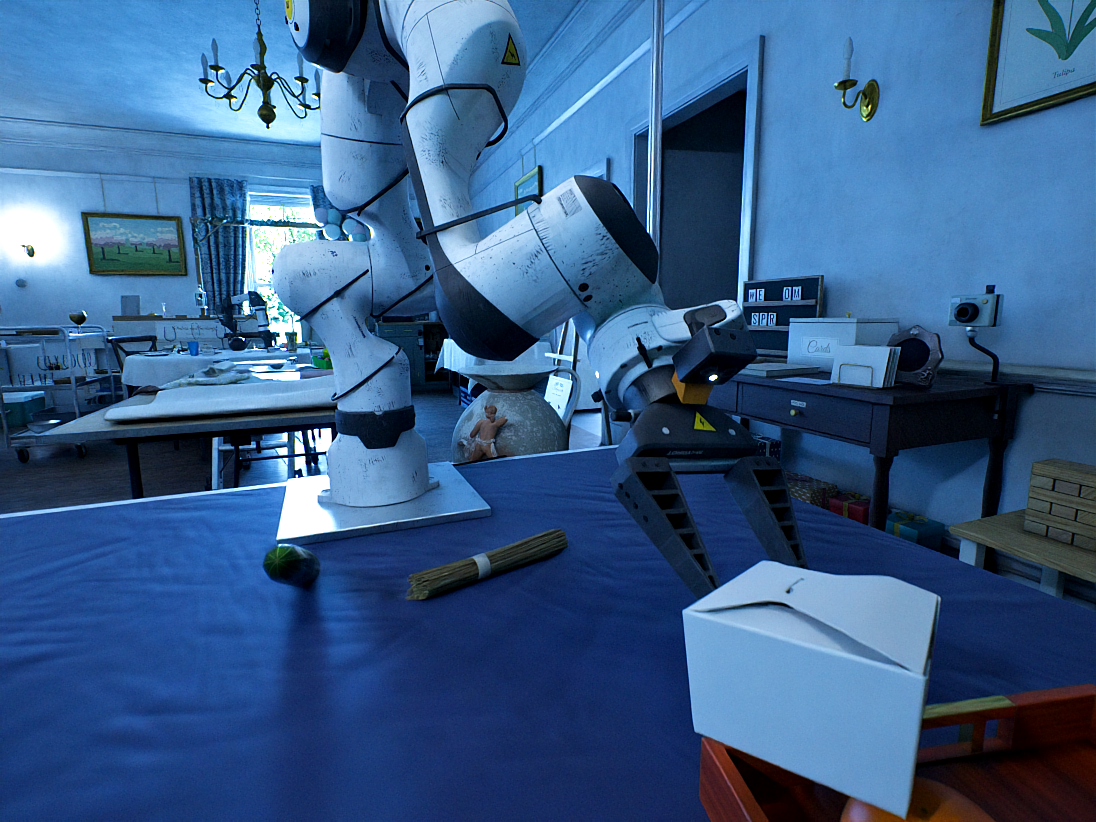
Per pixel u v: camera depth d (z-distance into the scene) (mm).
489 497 887
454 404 6401
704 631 266
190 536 741
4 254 6203
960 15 1785
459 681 440
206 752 371
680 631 506
